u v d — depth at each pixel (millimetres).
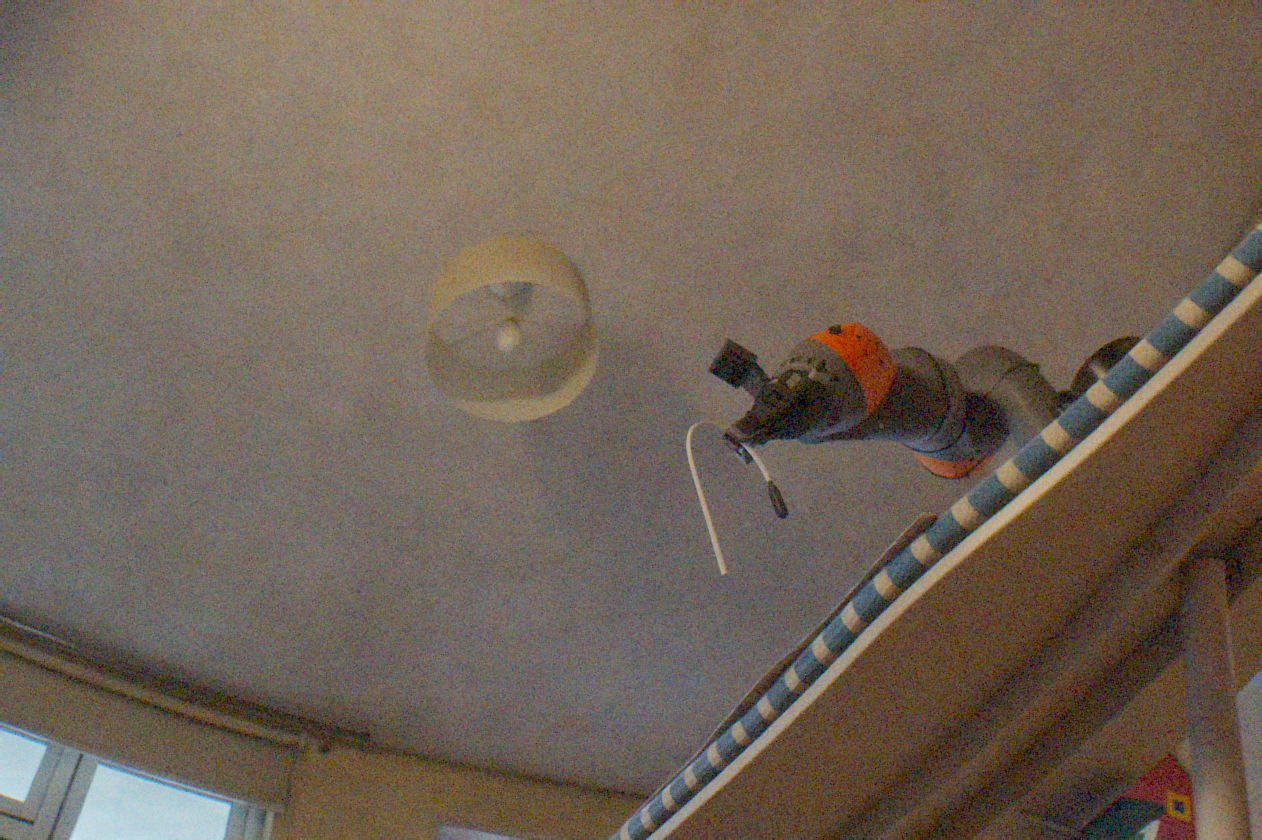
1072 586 434
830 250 1962
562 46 1803
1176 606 447
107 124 1865
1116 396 402
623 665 2469
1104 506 411
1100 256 1976
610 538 2267
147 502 2242
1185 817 1493
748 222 1937
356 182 1908
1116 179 1902
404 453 2162
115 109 1853
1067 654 435
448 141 1874
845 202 1920
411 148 1880
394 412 2117
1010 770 501
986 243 1959
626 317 2021
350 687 2514
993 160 1885
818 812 514
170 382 2097
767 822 517
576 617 2383
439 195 1917
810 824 520
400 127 1864
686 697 2538
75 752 2304
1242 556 422
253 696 2547
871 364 1019
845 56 1804
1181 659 433
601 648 2436
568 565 2303
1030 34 1781
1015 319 2036
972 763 463
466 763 2673
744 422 859
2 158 1895
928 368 1111
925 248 1962
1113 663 465
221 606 2386
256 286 1998
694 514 2239
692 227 1941
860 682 457
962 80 1820
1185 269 1994
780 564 2316
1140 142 1868
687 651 2449
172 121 1862
